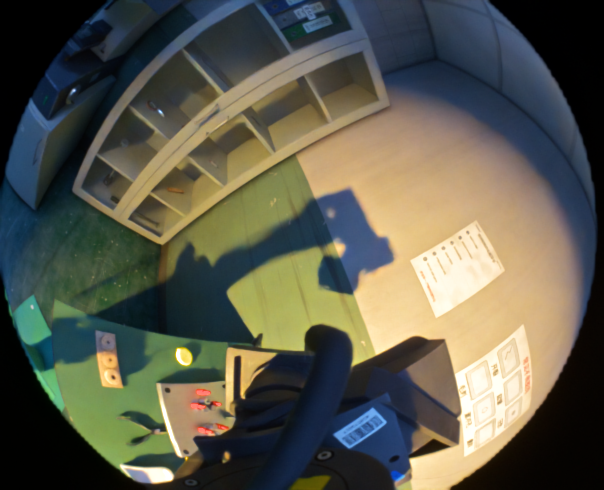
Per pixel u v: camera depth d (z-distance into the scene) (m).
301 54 0.648
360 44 0.628
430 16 0.622
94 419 0.096
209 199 1.170
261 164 1.082
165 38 0.605
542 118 0.357
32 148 0.207
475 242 0.522
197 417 0.311
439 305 0.513
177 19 0.532
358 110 0.932
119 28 0.287
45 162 0.342
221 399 0.410
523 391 0.174
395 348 0.101
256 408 0.075
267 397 0.093
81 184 0.720
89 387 0.146
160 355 0.362
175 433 0.231
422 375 0.068
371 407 0.052
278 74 0.714
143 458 0.112
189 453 0.209
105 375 0.195
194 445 0.239
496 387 0.272
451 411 0.055
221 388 0.437
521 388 0.191
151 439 0.179
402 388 0.060
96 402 0.136
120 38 0.344
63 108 0.301
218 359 0.520
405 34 0.830
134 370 0.275
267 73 0.693
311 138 1.024
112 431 0.112
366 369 0.071
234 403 0.082
